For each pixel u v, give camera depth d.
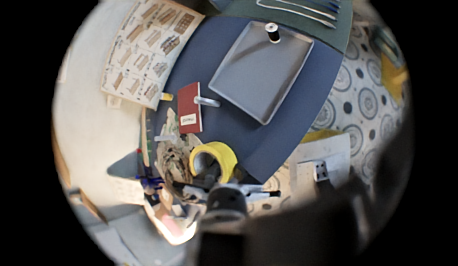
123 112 0.419
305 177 0.423
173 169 0.382
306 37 0.164
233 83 0.258
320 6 0.130
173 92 0.369
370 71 0.443
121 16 0.130
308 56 0.182
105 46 0.162
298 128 0.203
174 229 0.490
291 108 0.208
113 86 0.267
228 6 0.262
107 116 0.335
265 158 0.234
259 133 0.239
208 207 0.110
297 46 0.187
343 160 0.339
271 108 0.223
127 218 0.664
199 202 0.333
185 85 0.338
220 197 0.120
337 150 0.364
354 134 0.608
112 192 0.475
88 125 0.233
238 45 0.249
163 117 0.402
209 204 0.114
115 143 0.435
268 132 0.231
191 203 0.339
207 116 0.298
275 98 0.218
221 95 0.259
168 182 0.398
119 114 0.401
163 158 0.397
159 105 0.418
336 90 0.681
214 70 0.286
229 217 0.093
